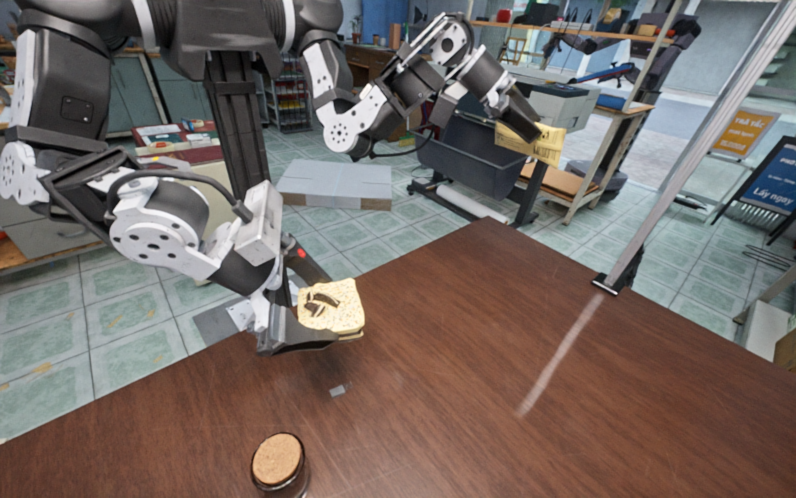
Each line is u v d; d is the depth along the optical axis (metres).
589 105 1.797
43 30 0.318
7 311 1.373
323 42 0.503
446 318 0.628
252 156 0.560
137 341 1.312
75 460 0.386
